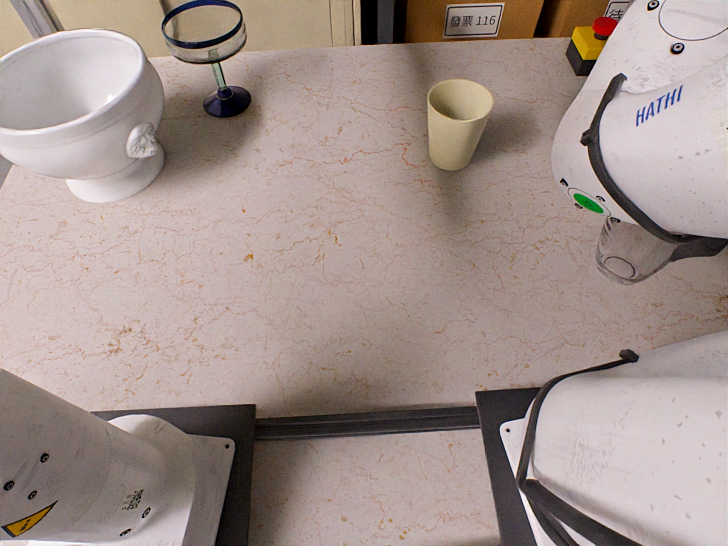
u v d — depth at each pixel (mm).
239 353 537
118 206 661
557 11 1156
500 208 644
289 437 477
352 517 444
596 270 587
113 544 341
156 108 597
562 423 177
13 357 539
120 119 552
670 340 534
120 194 662
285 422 474
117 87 688
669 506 116
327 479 463
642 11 212
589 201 235
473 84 631
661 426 124
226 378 521
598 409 156
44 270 605
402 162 695
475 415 477
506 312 558
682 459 113
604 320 549
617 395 150
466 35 1142
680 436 116
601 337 538
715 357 206
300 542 433
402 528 438
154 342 546
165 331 554
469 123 591
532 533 410
